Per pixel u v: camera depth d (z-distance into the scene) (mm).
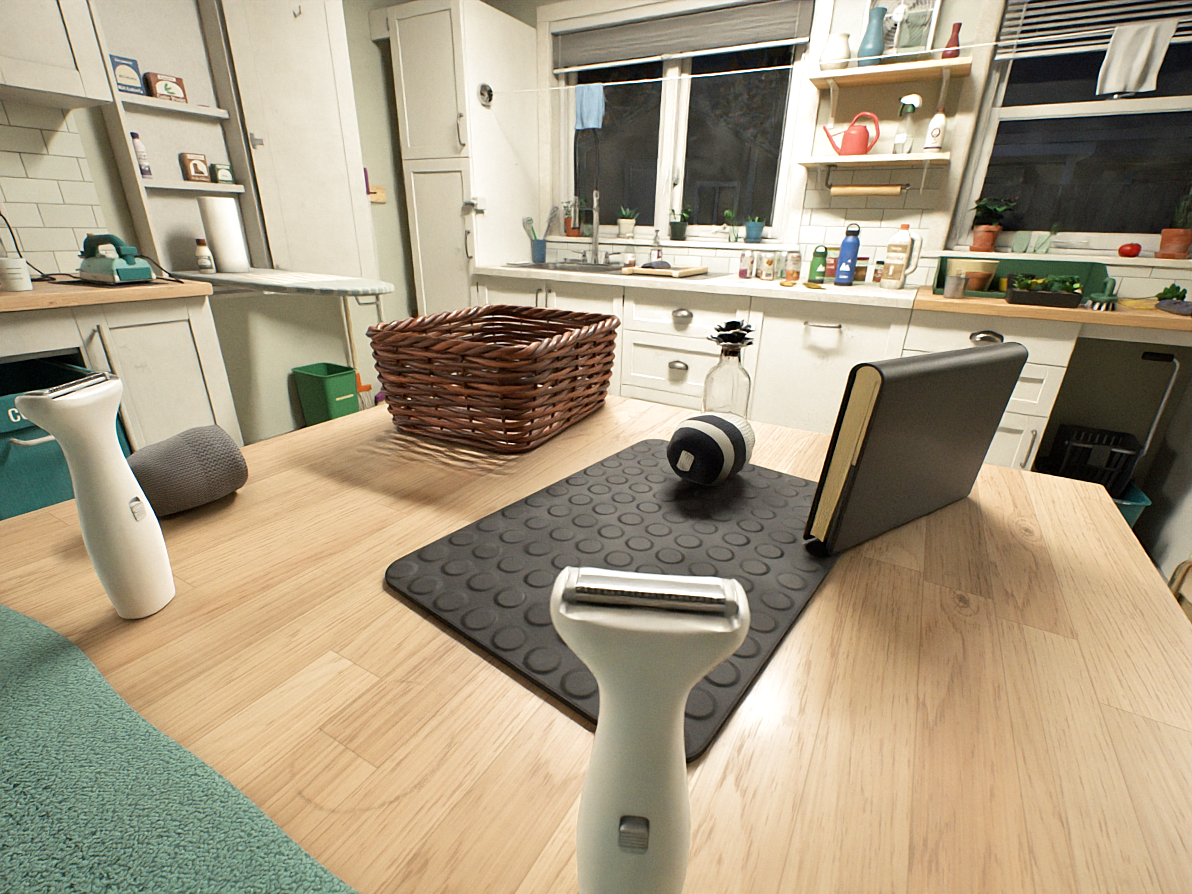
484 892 203
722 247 2862
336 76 2371
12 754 245
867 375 360
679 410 743
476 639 319
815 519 414
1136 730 276
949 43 2106
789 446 628
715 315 2412
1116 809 238
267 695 284
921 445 416
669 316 2519
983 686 301
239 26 2167
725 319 2395
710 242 2887
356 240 2622
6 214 1853
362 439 618
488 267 2909
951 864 216
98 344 1663
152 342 1786
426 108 2805
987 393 445
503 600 353
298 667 302
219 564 390
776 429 681
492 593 359
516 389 546
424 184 2968
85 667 292
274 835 215
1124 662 320
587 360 658
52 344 1574
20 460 1398
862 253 2569
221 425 2015
